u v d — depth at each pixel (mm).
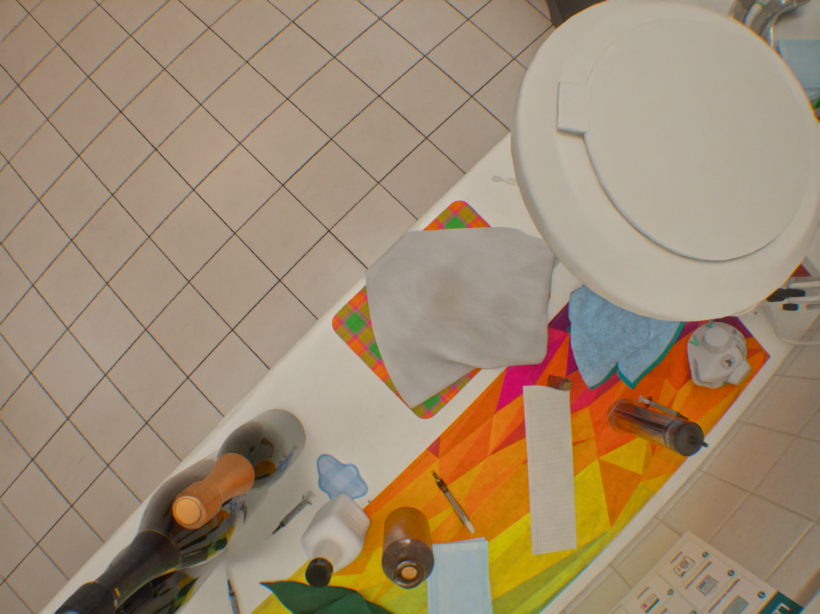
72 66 1646
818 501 469
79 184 1621
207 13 1656
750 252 223
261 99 1637
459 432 689
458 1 1659
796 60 698
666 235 223
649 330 667
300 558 680
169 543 427
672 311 237
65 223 1613
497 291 694
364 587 676
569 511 682
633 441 688
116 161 1625
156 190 1620
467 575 669
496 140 1631
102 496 1563
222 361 1590
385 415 691
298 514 683
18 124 1634
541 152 236
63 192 1619
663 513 674
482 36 1652
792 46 701
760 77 227
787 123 226
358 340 695
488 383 694
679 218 223
